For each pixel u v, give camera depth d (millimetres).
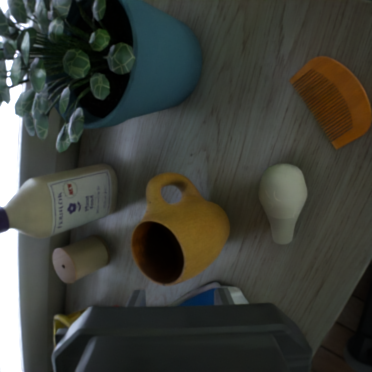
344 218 402
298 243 443
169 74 400
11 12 315
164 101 436
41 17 295
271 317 154
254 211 470
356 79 356
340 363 1347
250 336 143
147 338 143
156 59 361
